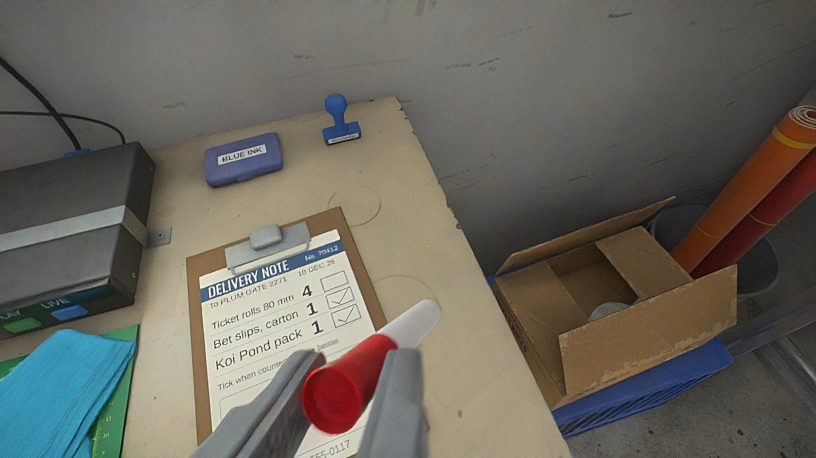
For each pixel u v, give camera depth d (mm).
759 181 769
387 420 93
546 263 789
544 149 786
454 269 394
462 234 420
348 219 443
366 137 529
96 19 426
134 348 359
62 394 330
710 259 1002
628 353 640
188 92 511
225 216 459
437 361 339
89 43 440
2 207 426
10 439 309
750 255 1017
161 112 520
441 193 458
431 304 230
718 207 861
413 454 82
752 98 846
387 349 141
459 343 348
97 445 313
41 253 383
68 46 437
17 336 381
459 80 610
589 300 841
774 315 776
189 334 370
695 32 667
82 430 314
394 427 90
